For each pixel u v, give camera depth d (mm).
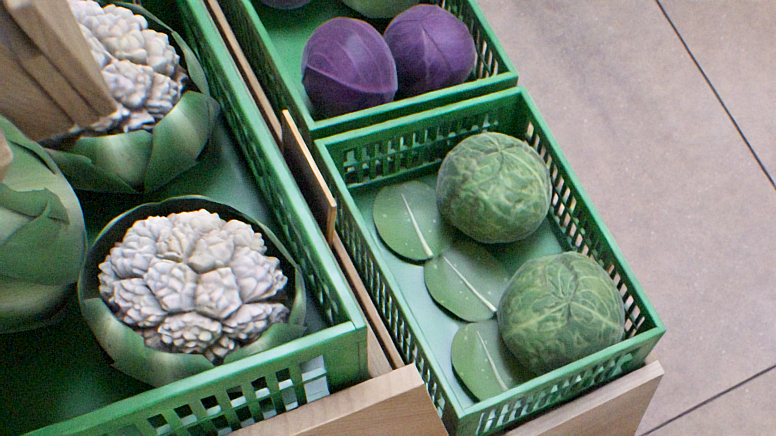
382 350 756
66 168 642
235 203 748
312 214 741
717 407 1691
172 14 756
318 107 1124
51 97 297
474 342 1107
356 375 674
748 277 1768
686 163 1829
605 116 1846
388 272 977
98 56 631
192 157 695
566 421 1091
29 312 593
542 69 1867
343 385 679
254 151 693
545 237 1198
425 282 1126
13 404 646
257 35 1054
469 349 1099
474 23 1160
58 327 674
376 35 1094
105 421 538
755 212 1808
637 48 1895
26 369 657
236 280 613
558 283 1020
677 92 1873
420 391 696
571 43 1888
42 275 574
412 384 682
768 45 1918
